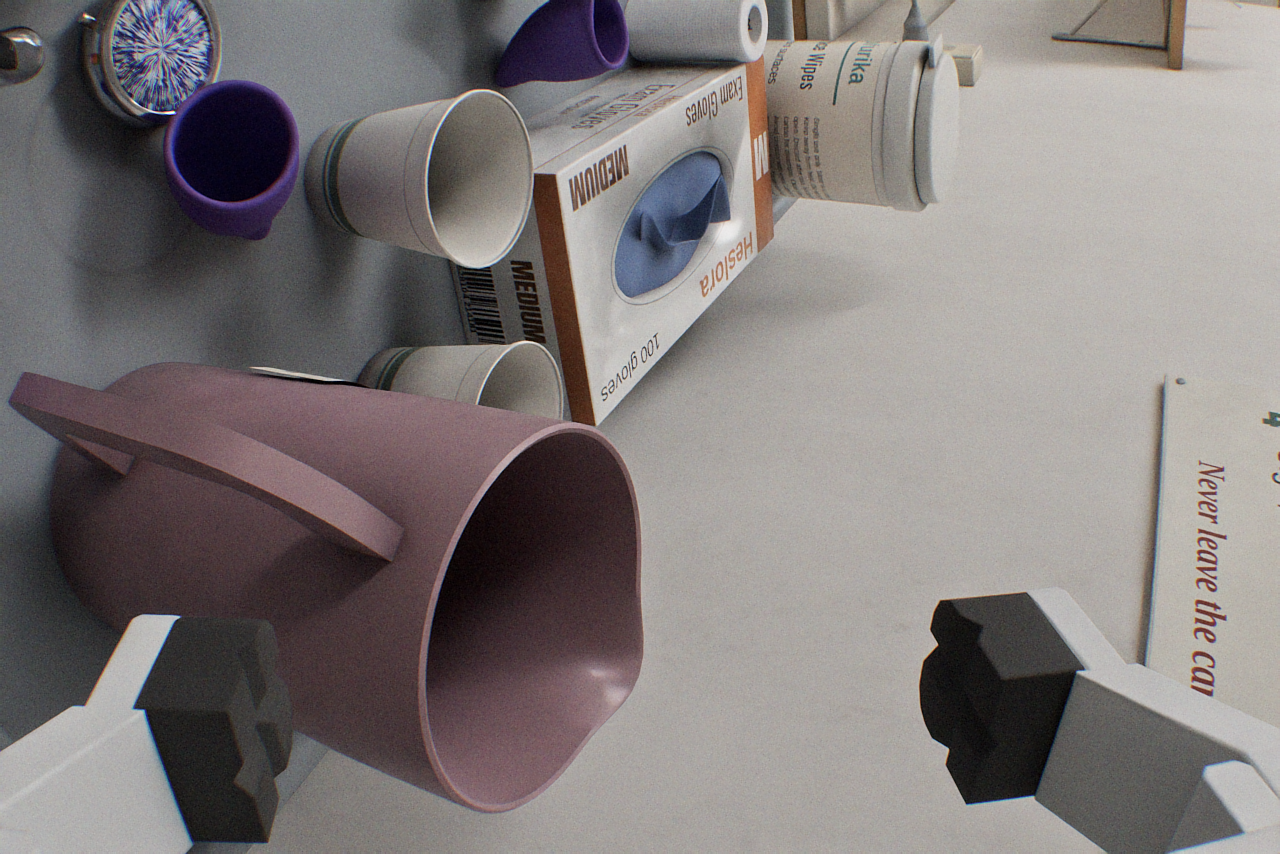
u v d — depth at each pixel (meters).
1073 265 0.738
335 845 0.359
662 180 0.496
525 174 0.365
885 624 0.446
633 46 0.549
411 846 0.359
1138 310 0.672
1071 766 0.093
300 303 0.353
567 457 0.276
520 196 0.366
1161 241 0.767
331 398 0.248
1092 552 0.472
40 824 0.062
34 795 0.062
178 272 0.295
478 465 0.214
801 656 0.434
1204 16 1.556
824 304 0.711
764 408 0.604
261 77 0.312
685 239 0.508
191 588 0.224
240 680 0.080
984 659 0.094
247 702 0.082
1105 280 0.714
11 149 0.226
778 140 0.612
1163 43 1.321
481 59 0.430
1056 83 1.178
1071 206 0.836
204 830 0.081
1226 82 1.179
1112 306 0.679
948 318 0.680
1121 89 1.150
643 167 0.456
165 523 0.230
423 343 0.429
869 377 0.624
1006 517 0.501
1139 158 0.934
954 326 0.670
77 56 0.240
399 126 0.321
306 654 0.208
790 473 0.548
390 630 0.198
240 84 0.267
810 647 0.438
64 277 0.253
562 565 0.299
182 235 0.294
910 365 0.632
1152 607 0.428
